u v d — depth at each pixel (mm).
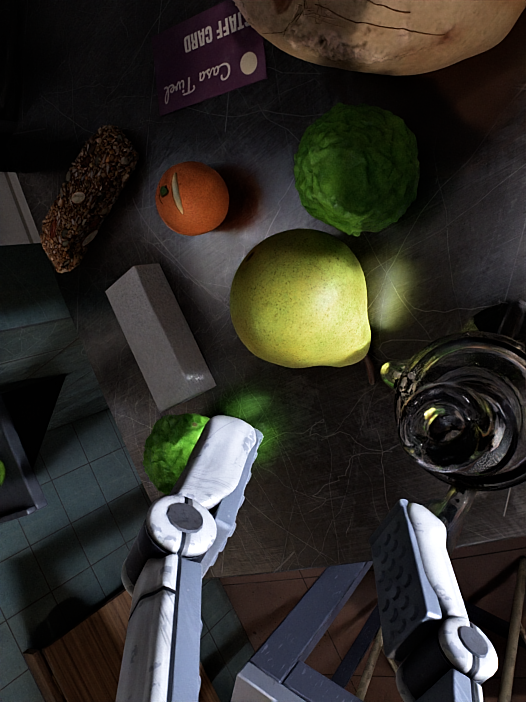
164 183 272
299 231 230
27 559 1343
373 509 288
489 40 168
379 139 187
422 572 95
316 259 215
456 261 233
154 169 327
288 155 270
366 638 1021
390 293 255
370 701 1547
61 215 358
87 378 810
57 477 1510
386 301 257
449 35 161
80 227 352
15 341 407
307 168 203
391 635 90
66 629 1344
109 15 321
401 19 155
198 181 269
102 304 386
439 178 228
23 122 399
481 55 205
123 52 321
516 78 199
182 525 76
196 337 337
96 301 389
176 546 73
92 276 386
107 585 1493
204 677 1505
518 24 194
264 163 279
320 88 251
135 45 313
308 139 203
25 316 386
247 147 283
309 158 200
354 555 302
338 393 285
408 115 229
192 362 326
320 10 160
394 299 254
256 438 112
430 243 238
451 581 96
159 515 76
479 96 209
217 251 312
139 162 333
